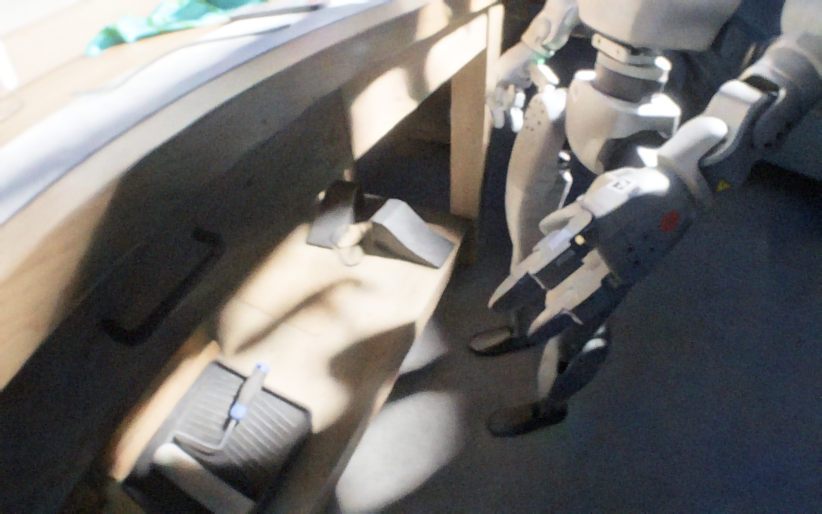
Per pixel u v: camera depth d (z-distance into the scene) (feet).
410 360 3.408
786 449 2.476
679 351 3.289
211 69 0.798
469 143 3.101
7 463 0.461
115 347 0.685
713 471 2.484
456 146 3.173
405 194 5.081
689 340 3.361
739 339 3.307
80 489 1.832
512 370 3.294
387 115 1.532
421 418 3.031
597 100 1.348
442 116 5.686
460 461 2.772
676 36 1.014
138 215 0.534
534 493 2.563
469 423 2.984
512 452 2.797
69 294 0.448
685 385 3.043
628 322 3.561
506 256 4.239
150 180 0.537
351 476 2.711
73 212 0.429
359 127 1.369
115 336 0.623
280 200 1.090
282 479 2.089
